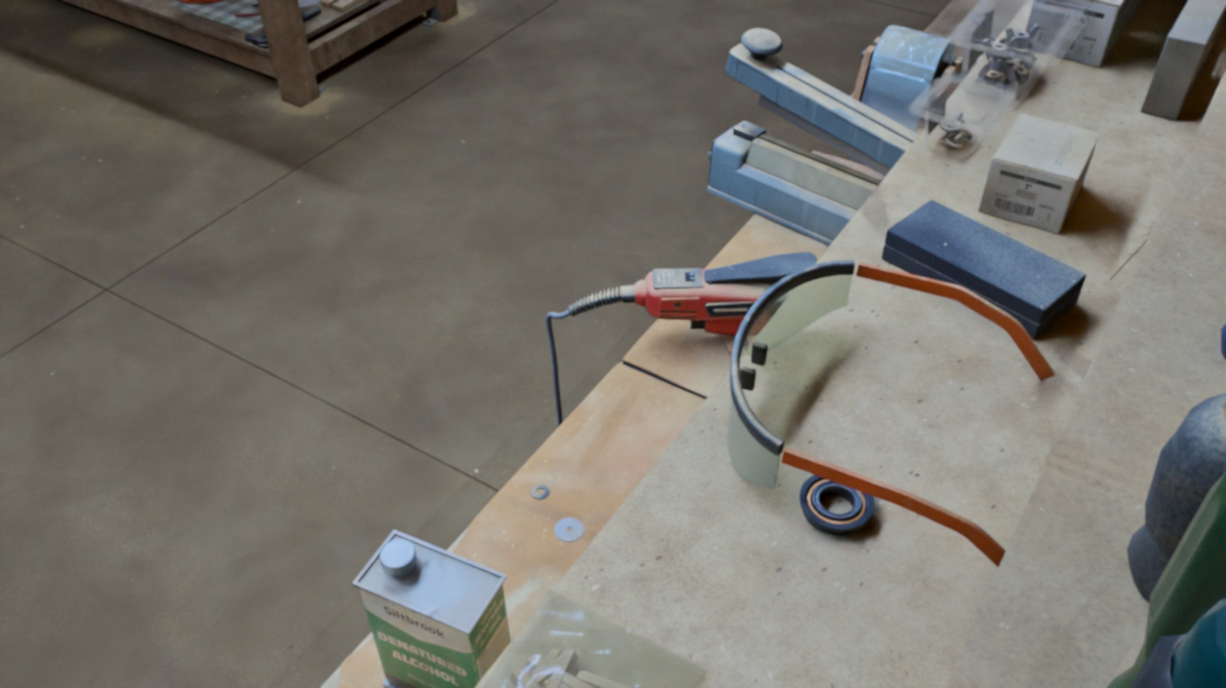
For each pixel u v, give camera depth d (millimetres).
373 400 2505
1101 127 744
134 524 2241
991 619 246
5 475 2347
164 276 2863
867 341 582
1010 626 244
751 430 479
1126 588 252
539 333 2675
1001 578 254
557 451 1228
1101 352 312
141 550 2191
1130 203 676
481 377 2558
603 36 3886
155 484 2322
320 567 2152
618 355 2610
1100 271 625
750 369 529
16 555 2187
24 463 2372
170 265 2899
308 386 2543
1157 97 745
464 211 3075
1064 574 255
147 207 3105
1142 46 831
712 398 551
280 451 2388
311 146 3345
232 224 3038
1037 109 764
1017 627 244
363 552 2178
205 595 2107
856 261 635
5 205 3118
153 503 2282
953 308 602
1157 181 694
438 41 3870
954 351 576
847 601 459
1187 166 384
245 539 2208
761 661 438
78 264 2906
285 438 2418
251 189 3170
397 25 3809
